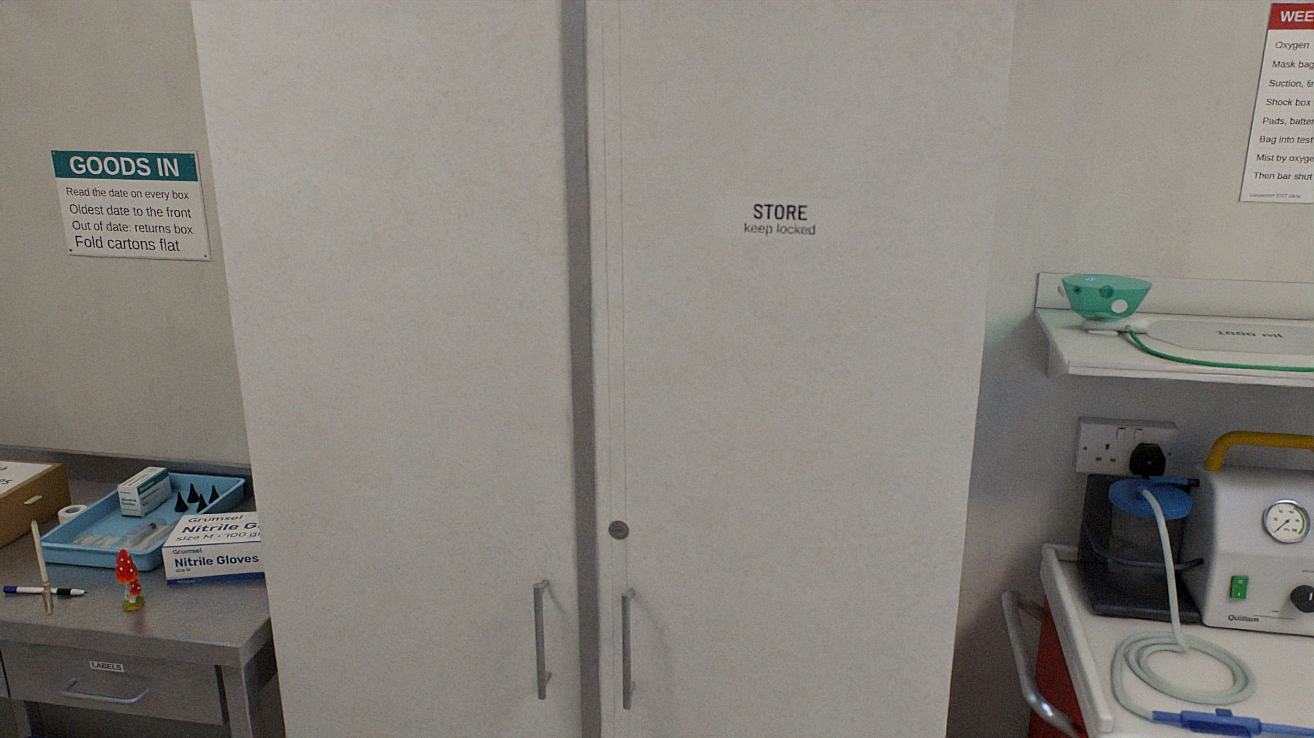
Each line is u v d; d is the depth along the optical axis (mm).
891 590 1395
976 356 1280
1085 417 1722
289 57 1329
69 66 1879
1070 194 1628
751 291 1308
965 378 1291
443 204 1350
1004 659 1885
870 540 1379
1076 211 1634
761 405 1351
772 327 1317
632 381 1374
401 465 1478
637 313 1345
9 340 2081
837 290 1288
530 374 1399
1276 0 1498
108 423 2096
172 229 1935
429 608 1542
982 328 1269
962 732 1946
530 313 1373
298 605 1585
